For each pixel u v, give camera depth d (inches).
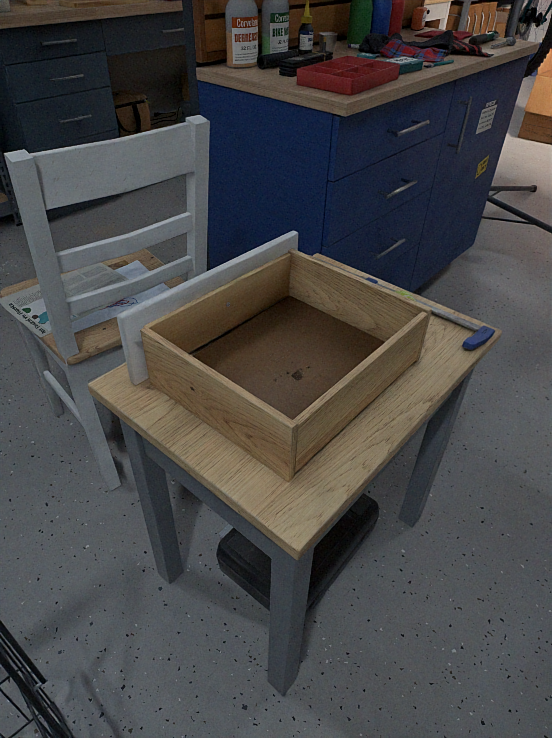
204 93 56.25
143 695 41.57
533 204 118.40
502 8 229.32
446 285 90.55
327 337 36.96
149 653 43.96
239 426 28.41
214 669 43.14
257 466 28.67
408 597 48.17
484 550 52.01
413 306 33.64
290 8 61.26
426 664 43.82
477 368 73.60
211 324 35.52
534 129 152.92
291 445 25.90
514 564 50.94
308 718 40.63
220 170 60.39
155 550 45.83
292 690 42.09
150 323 31.59
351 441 30.23
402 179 61.10
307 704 41.36
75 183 36.47
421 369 35.31
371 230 61.37
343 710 41.11
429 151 63.68
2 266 91.83
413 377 34.67
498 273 94.16
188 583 48.69
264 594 45.22
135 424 31.10
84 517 53.78
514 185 126.98
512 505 56.17
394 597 48.14
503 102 74.61
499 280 92.28
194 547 51.50
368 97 47.62
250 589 46.80
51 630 45.18
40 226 36.57
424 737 39.86
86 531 52.56
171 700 41.35
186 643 44.64
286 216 57.02
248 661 43.67
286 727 40.14
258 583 45.13
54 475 57.73
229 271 34.98
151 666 43.20
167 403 32.24
